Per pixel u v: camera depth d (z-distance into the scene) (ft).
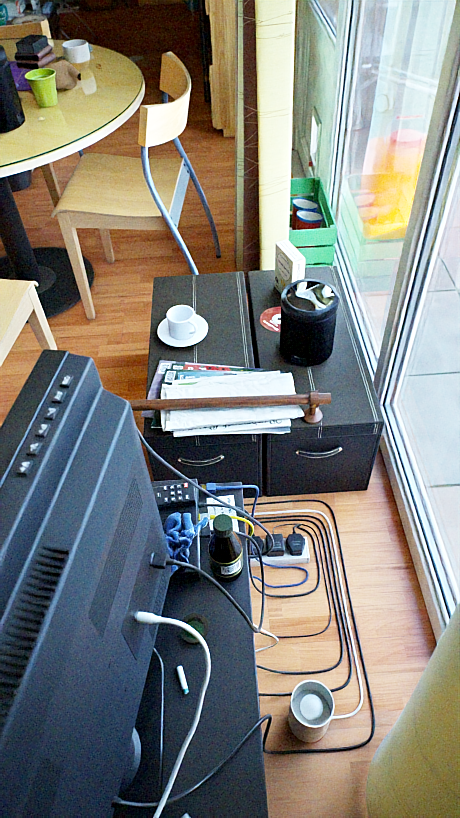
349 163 9.917
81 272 6.808
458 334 6.856
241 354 5.265
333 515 5.258
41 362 2.131
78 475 1.949
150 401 4.578
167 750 2.780
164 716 2.881
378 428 4.718
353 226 8.561
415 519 4.910
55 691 1.602
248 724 2.840
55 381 2.069
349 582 4.841
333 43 7.020
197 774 2.708
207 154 10.401
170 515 3.409
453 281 7.553
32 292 5.348
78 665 1.759
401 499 5.145
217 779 2.691
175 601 3.280
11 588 1.657
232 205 9.138
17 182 9.626
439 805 1.998
